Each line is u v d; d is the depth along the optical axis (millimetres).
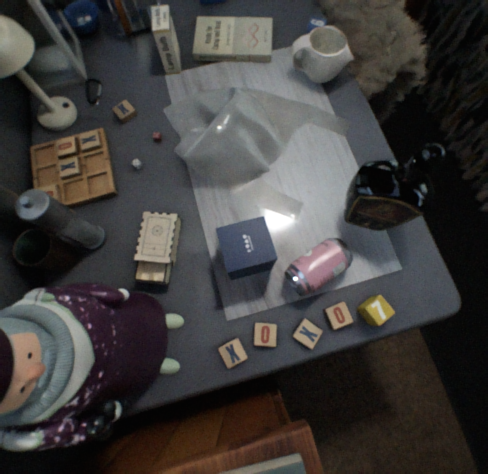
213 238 553
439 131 1485
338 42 601
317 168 592
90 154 589
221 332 511
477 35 1139
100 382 305
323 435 1123
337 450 1109
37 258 510
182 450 398
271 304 520
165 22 563
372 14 626
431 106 1458
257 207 570
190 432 463
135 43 688
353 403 1153
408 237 556
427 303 522
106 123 628
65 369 249
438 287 530
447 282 532
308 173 589
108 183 578
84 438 291
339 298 526
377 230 544
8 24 442
